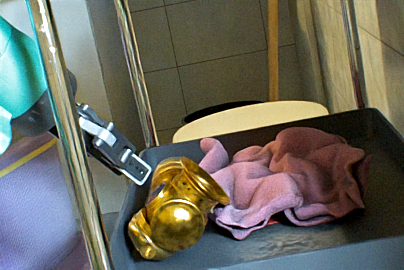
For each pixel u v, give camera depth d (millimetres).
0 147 699
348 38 1120
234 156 1047
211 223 939
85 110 774
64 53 2076
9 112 725
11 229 1590
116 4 1115
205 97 2645
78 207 670
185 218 804
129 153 779
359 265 697
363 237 814
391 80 1142
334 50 1748
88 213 668
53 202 1734
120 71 2402
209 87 2637
